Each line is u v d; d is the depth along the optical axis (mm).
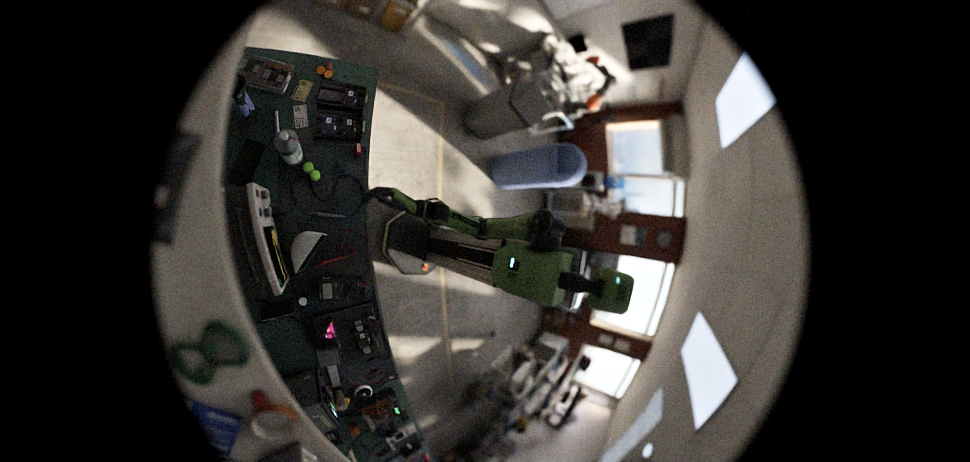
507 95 1295
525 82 1176
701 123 1134
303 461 138
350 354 584
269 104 263
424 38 1097
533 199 2900
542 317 4077
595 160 3051
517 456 2511
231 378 106
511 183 2034
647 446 976
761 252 449
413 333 1672
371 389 653
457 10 1001
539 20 1078
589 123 2924
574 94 2048
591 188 2919
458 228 708
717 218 1063
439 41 1207
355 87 435
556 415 3428
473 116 1574
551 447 2615
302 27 437
